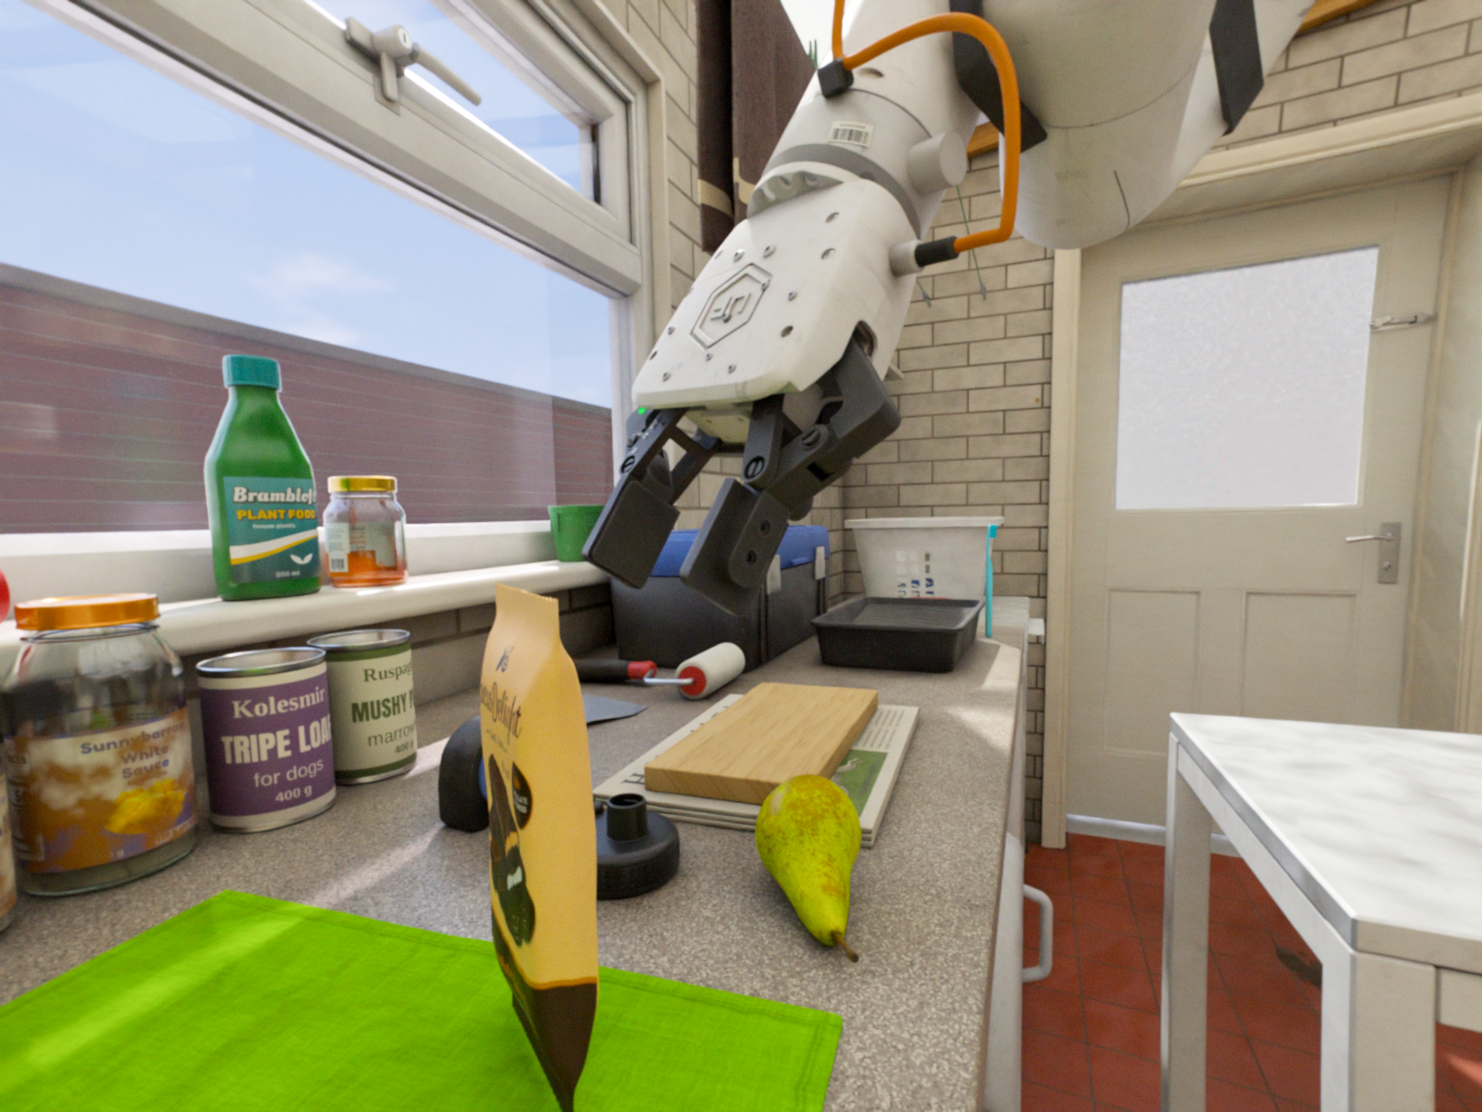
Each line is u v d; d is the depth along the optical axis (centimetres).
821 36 171.1
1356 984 31.1
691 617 93.0
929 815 47.8
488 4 95.6
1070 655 249.0
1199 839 58.6
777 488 24.7
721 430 29.8
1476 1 180.9
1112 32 25.9
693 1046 27.4
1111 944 182.8
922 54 28.6
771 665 96.2
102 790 40.1
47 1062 28.1
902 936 34.3
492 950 33.6
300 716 48.5
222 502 57.8
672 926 35.5
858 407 23.6
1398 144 187.6
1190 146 34.1
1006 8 27.0
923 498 241.7
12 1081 27.3
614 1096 25.1
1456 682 193.5
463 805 46.3
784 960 32.6
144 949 34.8
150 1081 26.8
